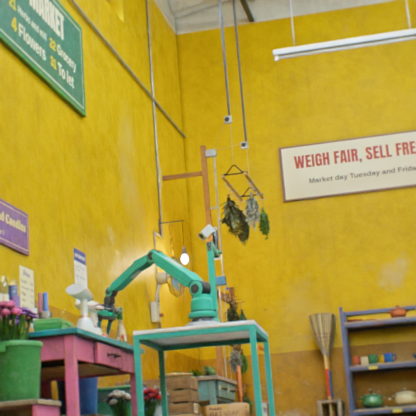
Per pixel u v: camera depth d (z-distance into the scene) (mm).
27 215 5847
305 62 10255
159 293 8630
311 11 10364
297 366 9597
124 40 8537
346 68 10150
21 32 6080
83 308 5075
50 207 6286
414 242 9624
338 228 9808
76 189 6820
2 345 4389
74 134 6924
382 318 9530
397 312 9226
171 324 8904
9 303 4424
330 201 9883
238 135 10233
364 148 9903
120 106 8157
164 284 8837
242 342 5422
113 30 8236
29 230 5895
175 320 9064
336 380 9492
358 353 9505
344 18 10272
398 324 9463
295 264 9818
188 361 9355
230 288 9734
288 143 10104
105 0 8113
